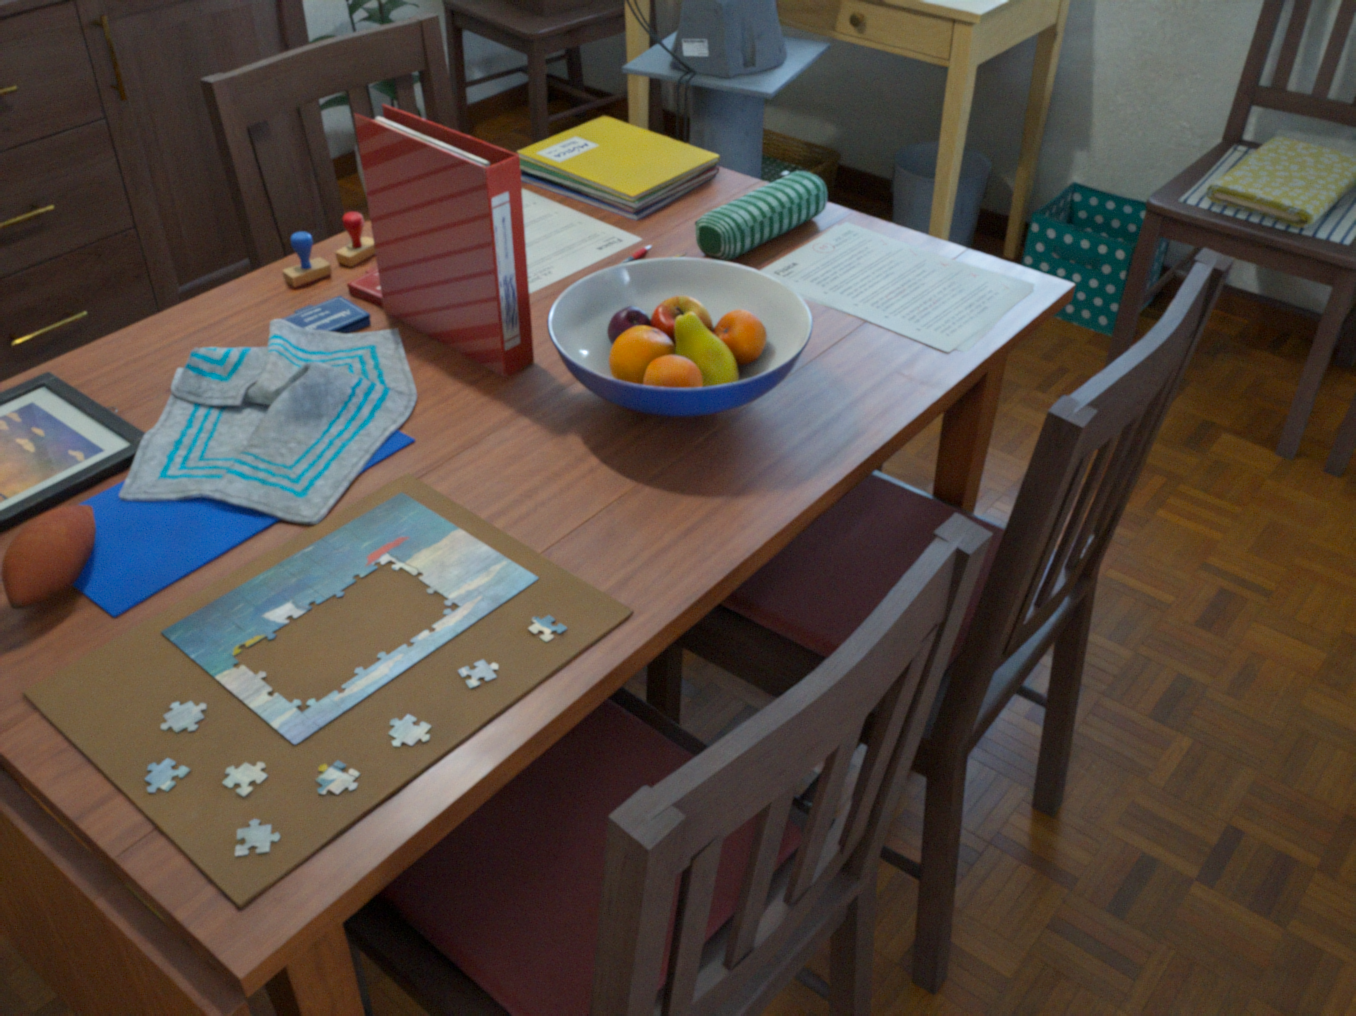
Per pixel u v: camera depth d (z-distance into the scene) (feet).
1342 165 8.549
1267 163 8.575
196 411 4.686
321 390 4.554
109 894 3.178
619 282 4.963
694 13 8.296
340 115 12.006
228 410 4.686
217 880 3.099
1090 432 3.936
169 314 5.269
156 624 3.802
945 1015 5.525
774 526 4.197
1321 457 8.765
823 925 4.174
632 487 4.360
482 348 4.908
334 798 3.296
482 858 4.245
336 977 3.501
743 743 2.761
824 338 5.138
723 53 8.362
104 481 4.374
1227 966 5.713
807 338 4.520
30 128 8.295
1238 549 7.991
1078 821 6.340
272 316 5.259
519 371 4.935
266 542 4.123
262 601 3.873
